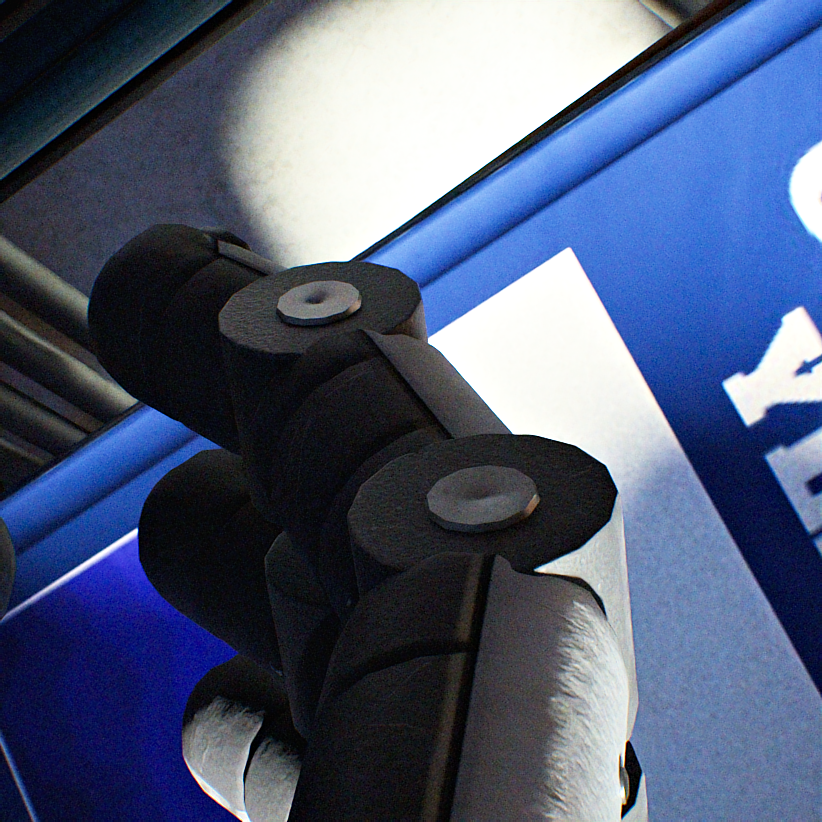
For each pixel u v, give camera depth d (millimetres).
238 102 1295
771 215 296
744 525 291
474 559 128
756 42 302
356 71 1266
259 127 1287
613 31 1203
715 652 291
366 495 137
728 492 293
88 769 327
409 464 140
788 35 299
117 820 324
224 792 198
